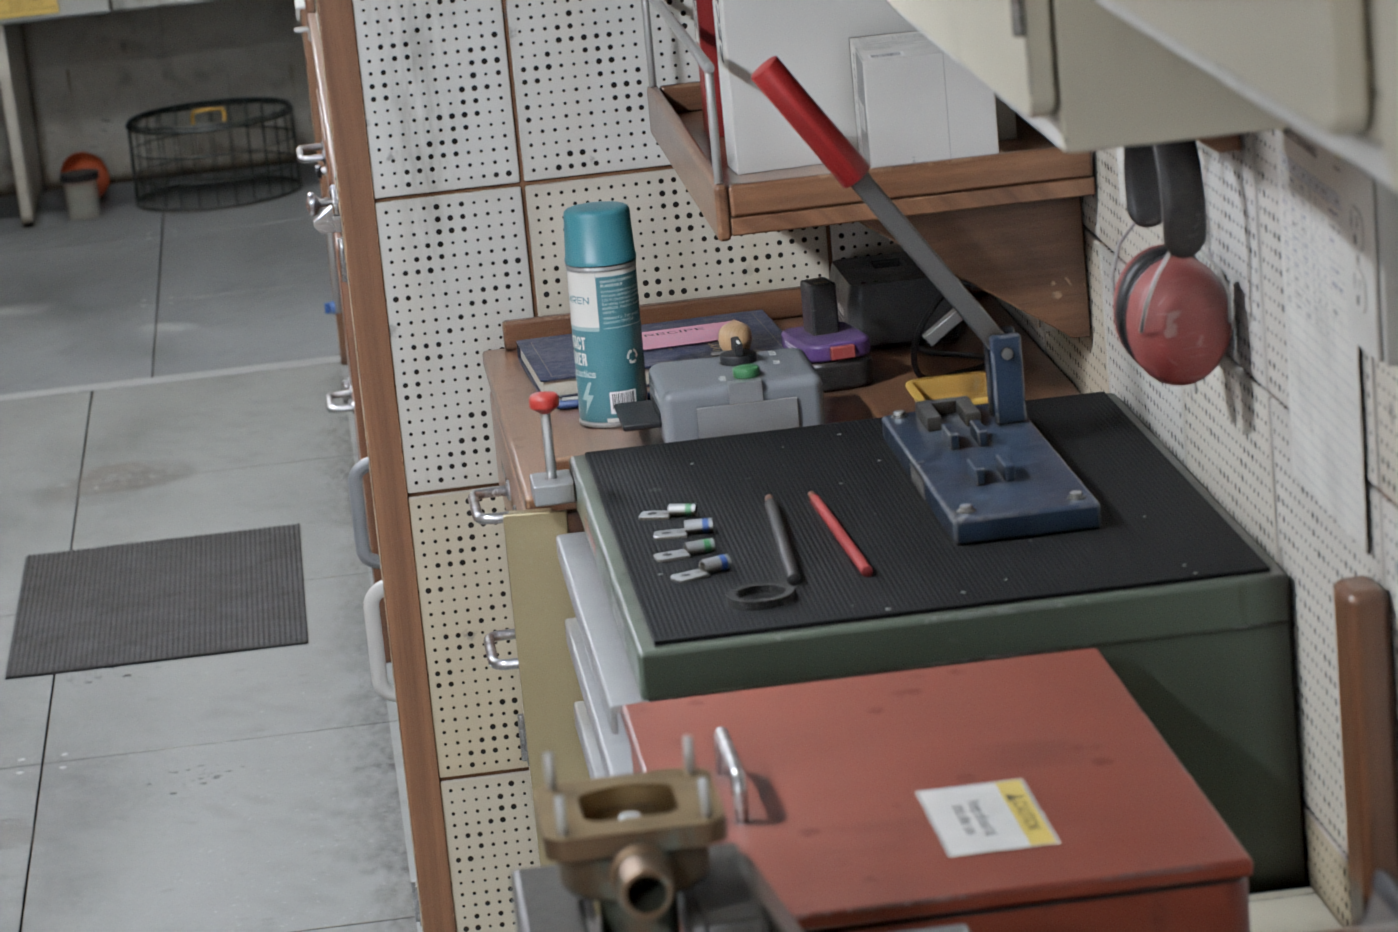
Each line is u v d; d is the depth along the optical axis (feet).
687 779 7.247
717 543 10.793
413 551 14.129
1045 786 8.857
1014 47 7.678
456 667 14.253
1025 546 10.476
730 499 11.210
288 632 21.929
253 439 26.347
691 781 7.235
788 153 12.548
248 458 25.866
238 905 17.961
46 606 22.920
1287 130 9.535
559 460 11.986
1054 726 9.240
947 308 13.303
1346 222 8.731
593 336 12.627
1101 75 7.578
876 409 12.588
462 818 14.387
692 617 10.160
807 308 12.971
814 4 12.458
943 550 10.516
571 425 12.779
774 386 12.203
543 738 12.106
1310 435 9.657
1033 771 8.959
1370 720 9.181
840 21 12.484
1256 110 7.619
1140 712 9.276
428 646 14.226
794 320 13.904
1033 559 10.355
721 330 12.788
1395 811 9.241
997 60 7.879
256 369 28.308
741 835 8.748
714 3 12.549
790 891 8.392
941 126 12.044
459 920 14.475
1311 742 10.086
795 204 11.887
